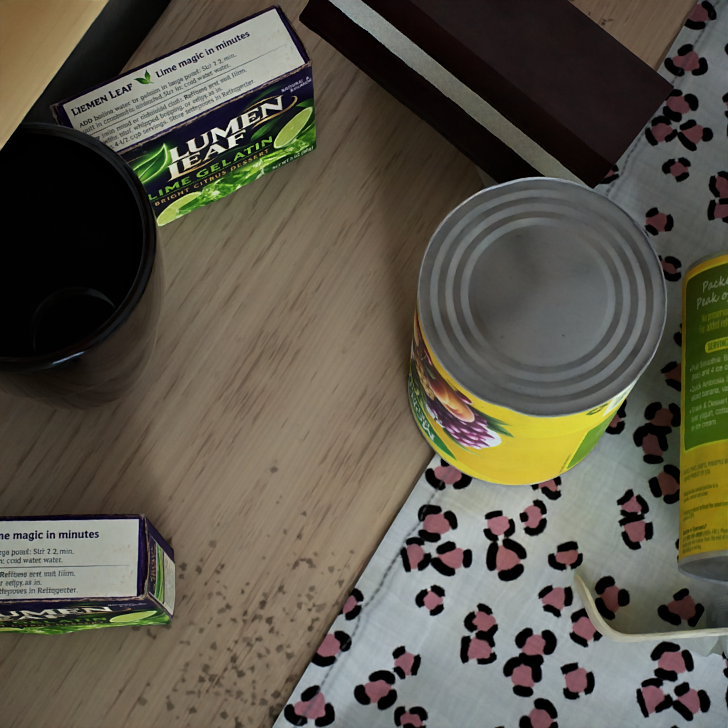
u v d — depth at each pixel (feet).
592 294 1.538
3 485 1.811
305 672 1.748
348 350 1.867
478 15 1.731
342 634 1.761
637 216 1.921
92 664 1.751
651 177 1.937
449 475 1.819
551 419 1.511
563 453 1.684
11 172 1.644
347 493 1.815
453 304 1.534
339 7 1.763
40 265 1.816
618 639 1.741
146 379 1.853
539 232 1.557
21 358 1.498
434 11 1.708
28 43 0.322
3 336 1.800
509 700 1.741
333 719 1.733
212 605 1.773
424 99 1.780
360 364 1.862
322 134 1.953
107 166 1.579
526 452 1.648
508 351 1.519
